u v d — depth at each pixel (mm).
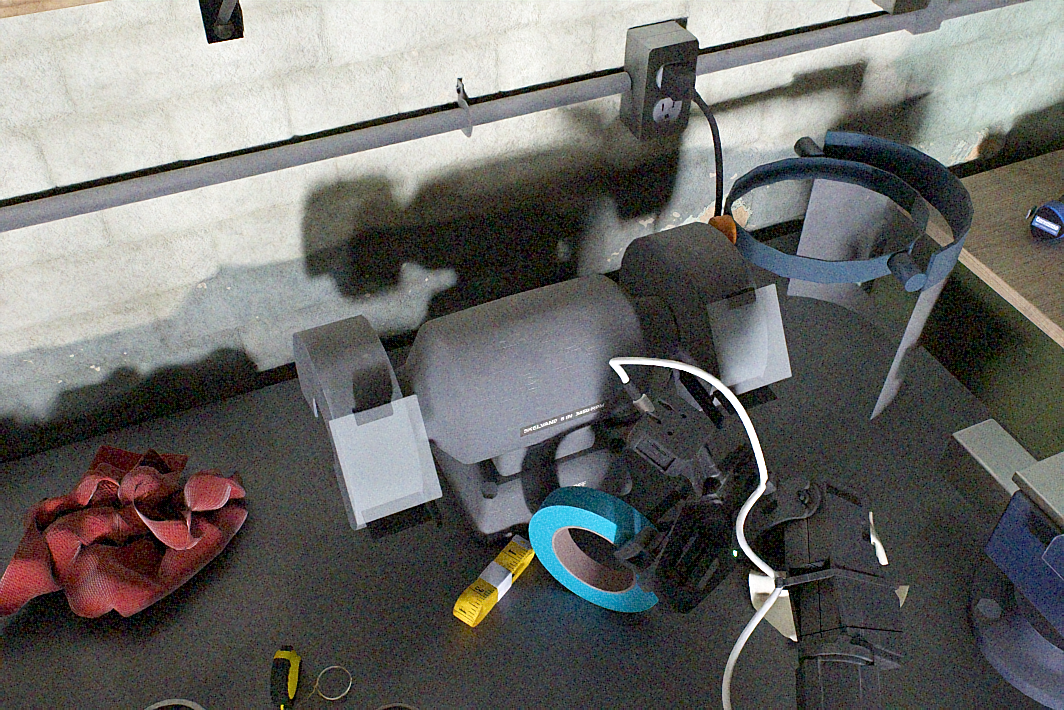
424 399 864
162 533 914
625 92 1072
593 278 931
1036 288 1224
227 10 782
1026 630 874
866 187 1074
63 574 896
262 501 997
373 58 940
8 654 875
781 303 1225
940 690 869
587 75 1055
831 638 630
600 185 1162
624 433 1071
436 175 1055
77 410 1051
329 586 930
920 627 912
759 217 1311
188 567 911
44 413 1036
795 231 1368
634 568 827
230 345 1080
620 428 1075
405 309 1155
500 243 1151
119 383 1051
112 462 1006
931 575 952
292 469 1027
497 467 948
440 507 997
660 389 1118
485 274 1172
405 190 1048
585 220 1182
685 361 954
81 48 822
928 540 980
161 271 986
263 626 899
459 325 875
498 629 902
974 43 1280
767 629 907
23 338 971
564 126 1083
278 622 902
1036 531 854
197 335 1055
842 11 1146
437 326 877
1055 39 1336
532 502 954
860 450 1060
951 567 959
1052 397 1218
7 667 866
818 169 1077
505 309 890
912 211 1038
